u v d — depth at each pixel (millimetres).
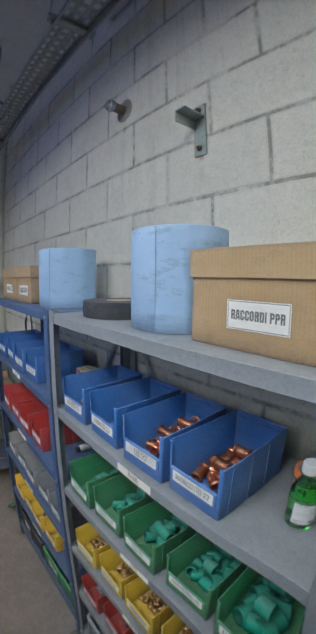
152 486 616
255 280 466
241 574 544
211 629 505
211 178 877
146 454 651
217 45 794
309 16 565
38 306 1248
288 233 702
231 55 761
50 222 1879
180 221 992
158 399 840
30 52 1733
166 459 622
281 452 620
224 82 797
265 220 750
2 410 1838
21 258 2410
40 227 2027
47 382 1065
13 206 2576
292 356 419
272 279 441
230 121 800
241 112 767
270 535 448
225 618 523
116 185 1275
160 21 978
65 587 1329
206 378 940
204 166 893
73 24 1016
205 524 494
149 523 825
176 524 821
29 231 2222
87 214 1488
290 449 714
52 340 995
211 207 886
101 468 1115
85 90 1469
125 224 1237
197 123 891
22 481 1884
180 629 718
